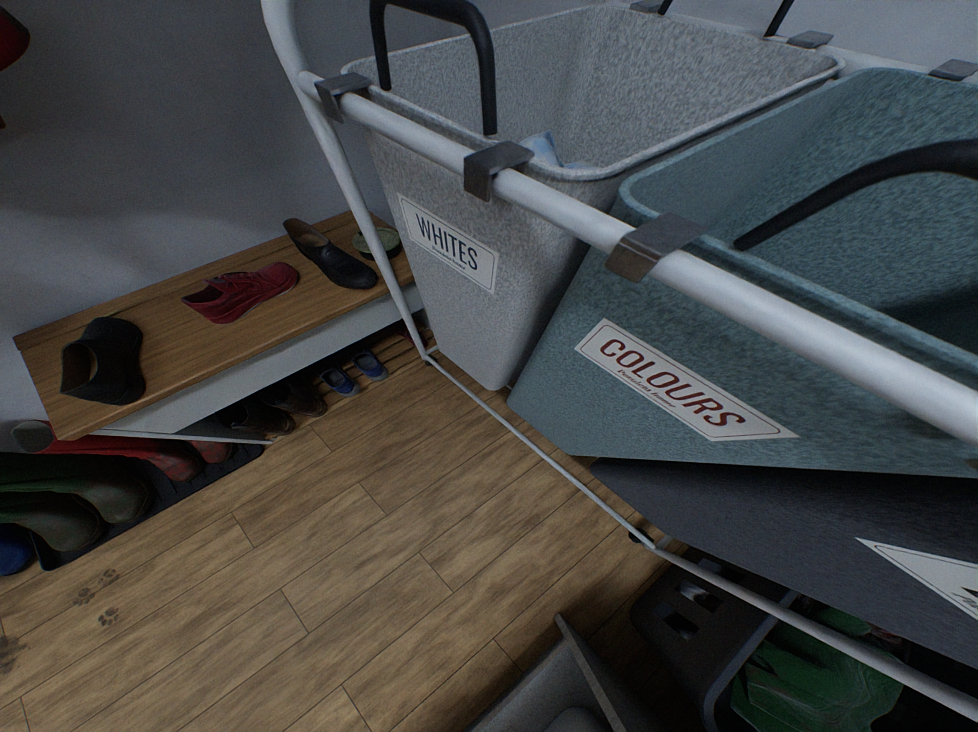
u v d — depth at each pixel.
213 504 0.776
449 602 0.677
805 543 0.262
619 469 0.518
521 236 0.217
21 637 0.651
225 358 0.460
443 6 0.135
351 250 0.574
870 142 0.249
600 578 0.697
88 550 0.704
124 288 0.531
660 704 0.597
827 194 0.097
